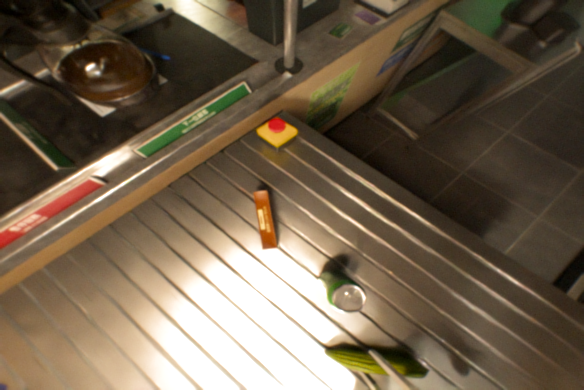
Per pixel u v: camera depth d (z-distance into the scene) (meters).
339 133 1.531
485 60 1.412
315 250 0.447
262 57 0.637
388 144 1.508
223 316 0.411
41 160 0.539
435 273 0.435
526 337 0.404
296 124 0.532
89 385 0.379
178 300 0.418
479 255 0.446
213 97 0.583
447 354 0.395
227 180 0.502
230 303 0.418
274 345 0.398
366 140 1.516
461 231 0.460
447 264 0.452
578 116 1.584
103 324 0.406
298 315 0.412
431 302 0.420
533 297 0.434
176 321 0.418
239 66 0.627
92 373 0.384
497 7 0.809
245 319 0.409
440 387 0.381
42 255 0.524
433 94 1.332
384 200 0.478
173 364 0.389
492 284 0.430
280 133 0.464
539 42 0.756
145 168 0.507
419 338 0.402
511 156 1.488
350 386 0.381
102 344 0.396
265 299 0.421
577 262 1.250
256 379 0.383
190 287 0.425
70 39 0.402
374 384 0.351
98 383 0.379
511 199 1.399
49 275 0.434
